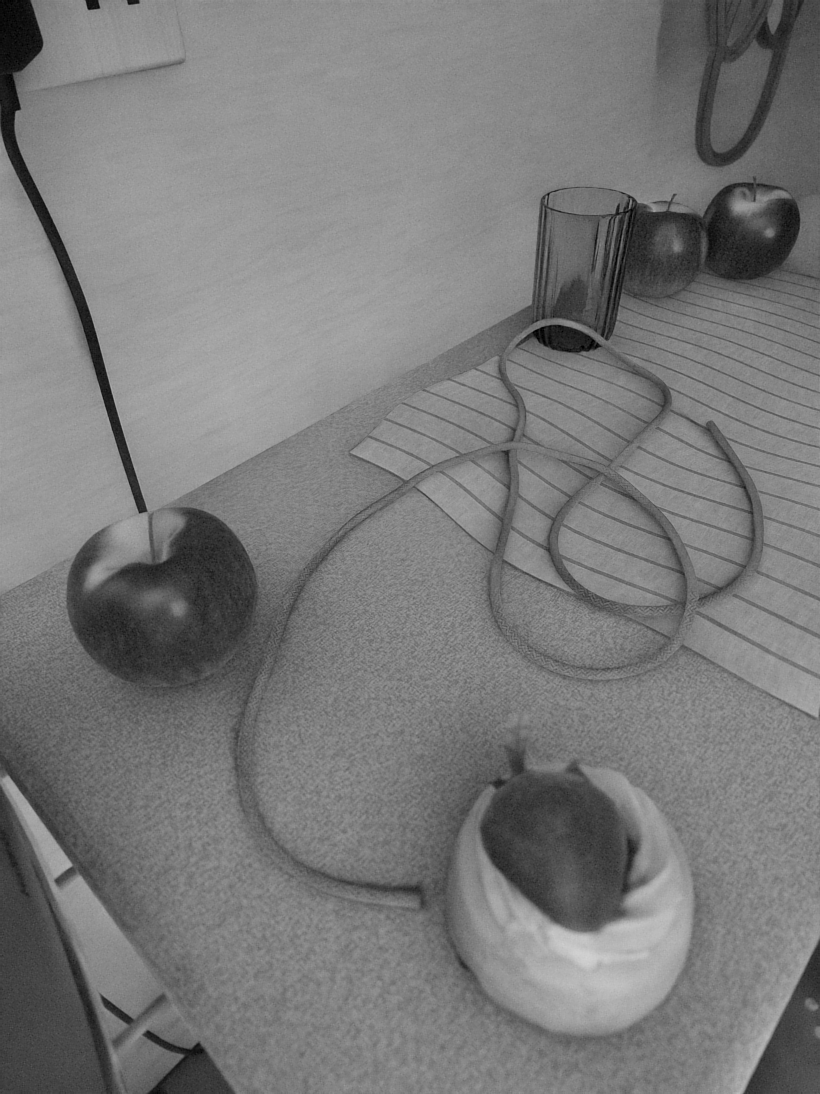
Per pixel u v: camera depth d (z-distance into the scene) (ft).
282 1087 0.713
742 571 1.216
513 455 1.458
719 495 1.368
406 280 2.042
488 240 2.227
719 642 1.102
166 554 0.994
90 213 1.349
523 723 0.775
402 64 1.711
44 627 1.181
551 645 1.116
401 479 1.444
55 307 1.378
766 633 1.112
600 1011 0.680
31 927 0.780
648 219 1.865
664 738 0.988
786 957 0.787
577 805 0.686
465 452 1.501
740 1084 0.718
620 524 1.315
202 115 1.421
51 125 1.240
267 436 1.918
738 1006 0.750
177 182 1.443
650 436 1.515
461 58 1.832
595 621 1.149
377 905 0.838
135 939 0.833
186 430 1.722
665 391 1.623
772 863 0.858
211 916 0.835
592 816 0.686
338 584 1.231
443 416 1.604
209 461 1.814
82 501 1.604
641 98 2.485
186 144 1.423
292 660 1.111
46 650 1.144
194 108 1.404
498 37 1.891
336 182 1.722
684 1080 0.706
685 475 1.417
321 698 1.057
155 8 1.240
